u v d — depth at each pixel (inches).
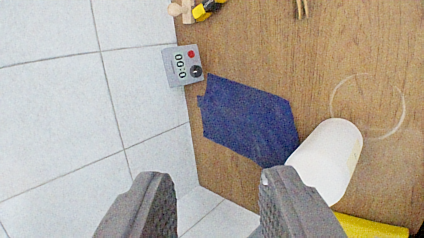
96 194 15.53
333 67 11.00
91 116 14.82
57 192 13.49
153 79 18.17
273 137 14.33
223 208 19.77
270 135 14.52
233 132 17.43
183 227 18.06
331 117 11.79
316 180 7.47
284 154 14.10
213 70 17.23
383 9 8.60
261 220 3.38
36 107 12.24
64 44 13.03
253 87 14.99
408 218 9.71
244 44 14.52
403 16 8.08
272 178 2.65
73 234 14.37
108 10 14.80
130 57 16.48
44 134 12.70
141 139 17.94
